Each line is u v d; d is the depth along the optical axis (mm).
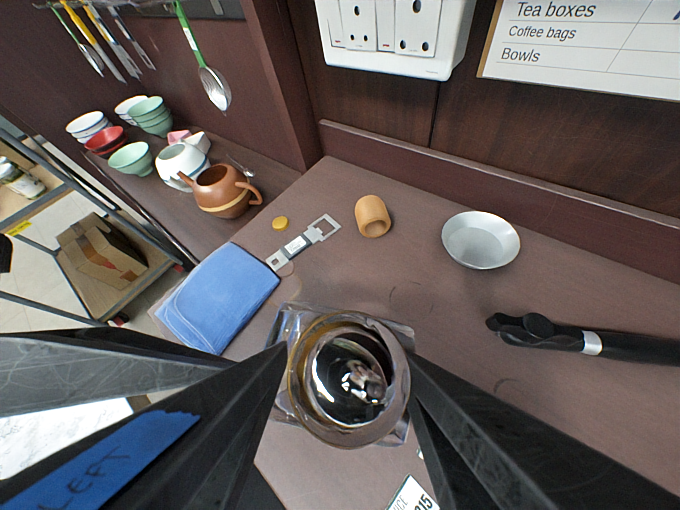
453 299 305
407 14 230
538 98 248
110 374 66
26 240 1453
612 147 239
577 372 245
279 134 568
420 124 350
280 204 454
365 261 357
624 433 216
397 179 433
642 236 261
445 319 294
